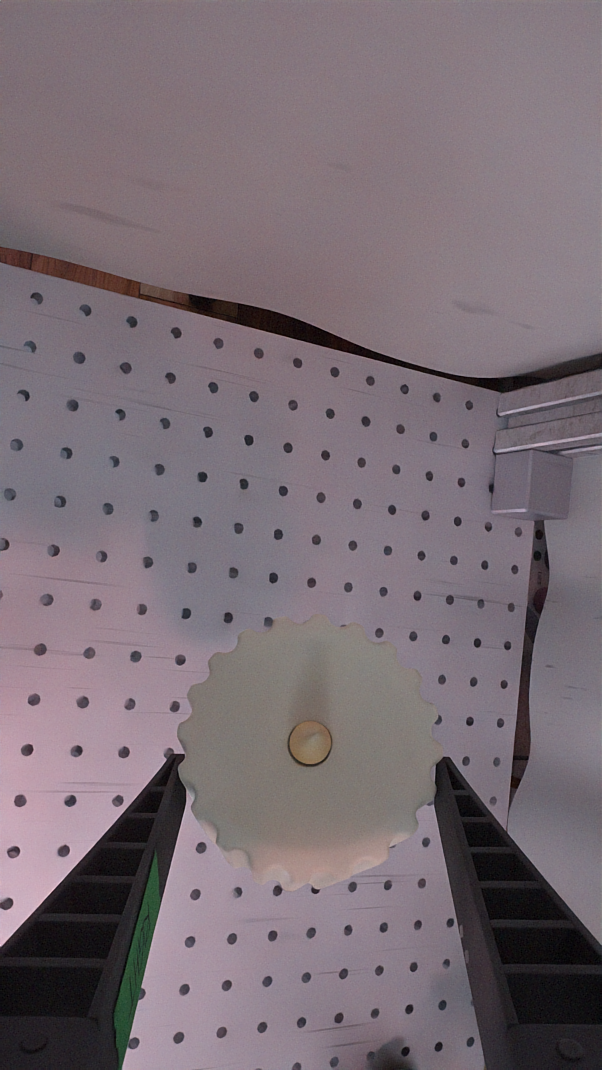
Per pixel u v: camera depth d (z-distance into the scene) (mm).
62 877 466
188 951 496
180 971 494
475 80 277
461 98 288
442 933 573
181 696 496
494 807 593
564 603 598
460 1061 577
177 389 498
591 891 533
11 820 455
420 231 395
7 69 293
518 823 589
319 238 412
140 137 333
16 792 456
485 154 324
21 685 458
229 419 512
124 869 221
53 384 468
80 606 472
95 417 477
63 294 471
